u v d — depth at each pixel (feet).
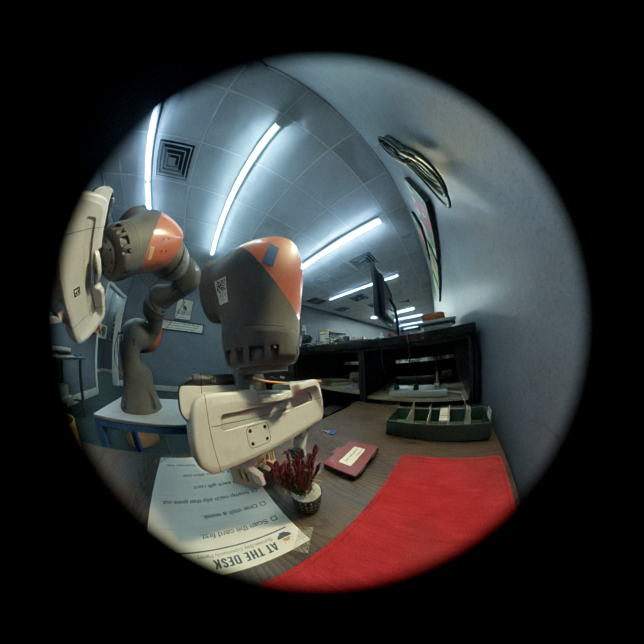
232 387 0.391
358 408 1.843
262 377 2.467
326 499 0.396
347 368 4.990
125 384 0.653
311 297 15.777
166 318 7.155
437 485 0.280
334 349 2.820
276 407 0.476
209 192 3.210
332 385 3.146
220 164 2.246
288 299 0.538
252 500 0.325
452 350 2.698
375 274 2.421
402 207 4.733
